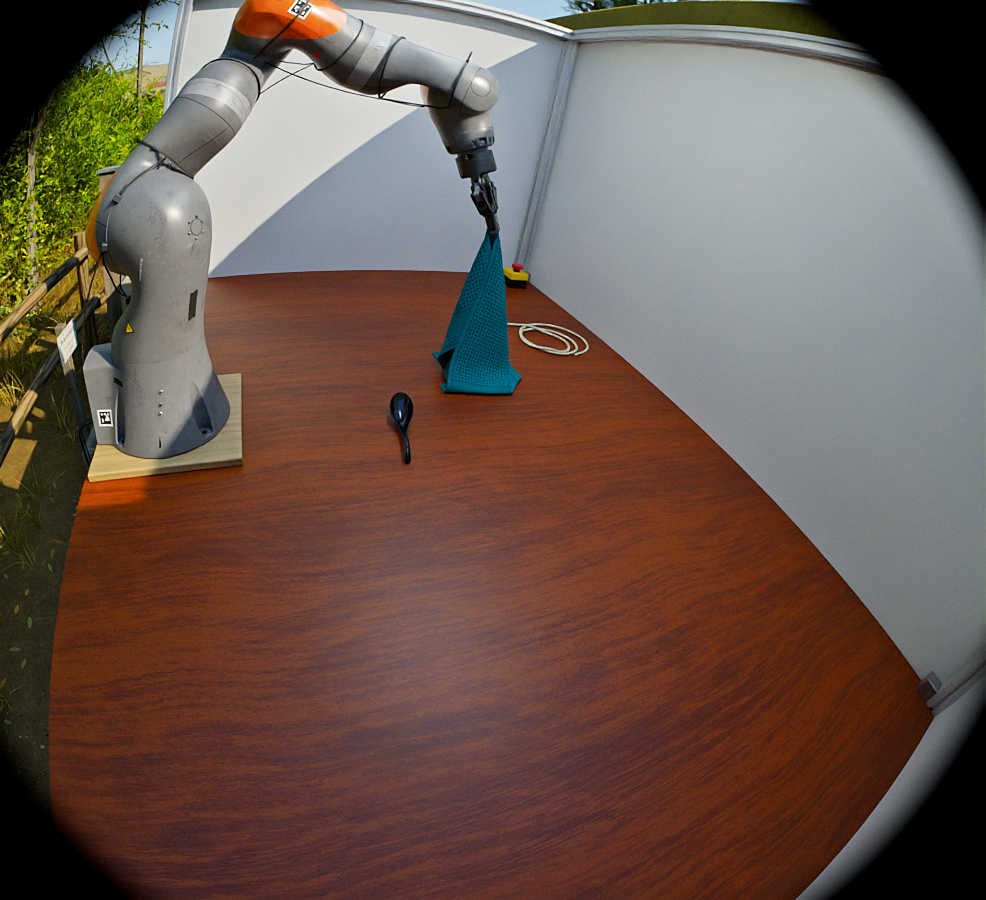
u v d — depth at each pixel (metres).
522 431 0.977
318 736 0.452
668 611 0.677
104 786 0.320
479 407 1.018
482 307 1.007
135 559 0.562
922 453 0.618
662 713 0.539
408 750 0.462
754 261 0.915
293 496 0.726
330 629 0.564
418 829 0.391
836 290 0.743
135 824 0.303
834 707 0.551
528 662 0.579
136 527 0.604
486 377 1.078
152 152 0.515
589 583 0.699
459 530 0.738
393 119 1.289
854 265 0.691
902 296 0.610
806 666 0.614
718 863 0.371
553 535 0.765
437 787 0.433
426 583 0.650
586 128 1.331
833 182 0.677
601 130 1.271
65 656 0.417
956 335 0.520
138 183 0.490
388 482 0.792
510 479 0.854
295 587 0.600
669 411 1.175
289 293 1.347
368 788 0.418
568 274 1.563
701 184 0.995
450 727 0.493
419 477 0.816
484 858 0.375
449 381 1.027
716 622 0.670
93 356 0.635
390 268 1.633
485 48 1.207
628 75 1.100
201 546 0.612
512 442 0.942
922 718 0.519
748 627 0.669
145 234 0.506
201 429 0.763
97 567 0.531
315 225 1.430
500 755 0.475
